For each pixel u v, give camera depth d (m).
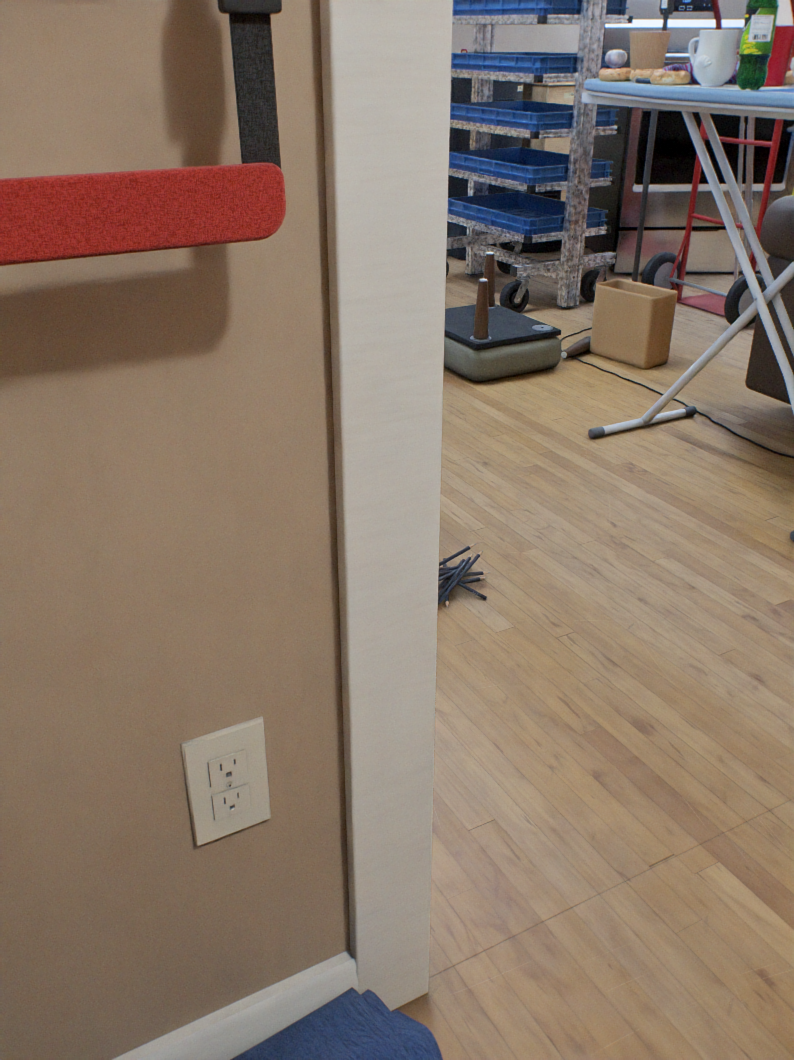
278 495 0.752
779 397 2.648
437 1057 0.916
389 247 0.690
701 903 1.225
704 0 4.413
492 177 3.725
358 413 0.736
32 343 0.615
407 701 0.893
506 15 3.465
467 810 1.369
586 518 2.190
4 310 0.599
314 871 0.955
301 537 0.780
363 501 0.773
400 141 0.661
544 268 3.735
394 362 0.733
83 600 0.708
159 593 0.736
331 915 0.996
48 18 0.546
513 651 1.720
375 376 0.729
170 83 0.591
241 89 0.563
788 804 1.382
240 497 0.736
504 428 2.684
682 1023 1.078
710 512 2.218
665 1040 1.060
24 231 0.529
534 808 1.373
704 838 1.323
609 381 3.045
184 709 0.794
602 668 1.675
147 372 0.660
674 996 1.108
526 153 4.118
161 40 0.579
